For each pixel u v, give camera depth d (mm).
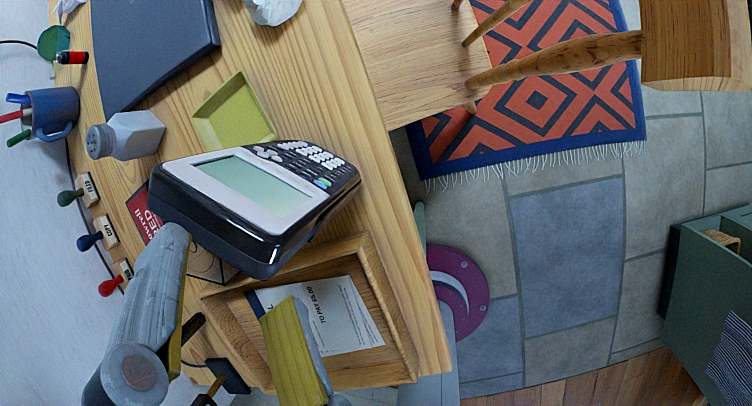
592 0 580
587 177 883
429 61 452
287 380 118
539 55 220
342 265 323
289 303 138
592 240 981
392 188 283
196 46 212
